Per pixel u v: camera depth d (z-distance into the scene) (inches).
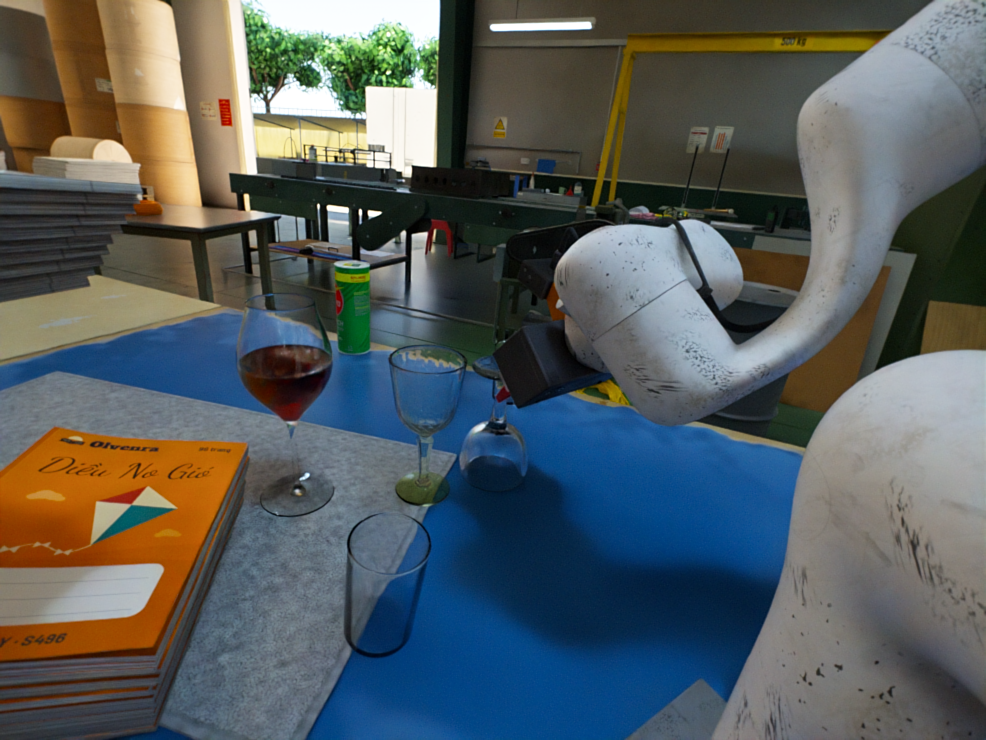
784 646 7.01
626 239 11.47
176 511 15.56
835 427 6.46
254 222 95.43
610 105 245.66
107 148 285.23
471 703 13.86
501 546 19.77
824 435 6.60
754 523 22.51
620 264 11.35
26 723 11.41
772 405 82.53
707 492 24.51
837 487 6.13
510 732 13.23
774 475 26.52
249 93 342.98
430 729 13.13
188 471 17.50
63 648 11.02
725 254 13.64
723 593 18.43
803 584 6.64
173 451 18.44
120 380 30.52
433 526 20.53
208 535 15.10
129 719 12.05
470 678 14.54
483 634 15.95
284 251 174.51
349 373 34.41
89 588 12.55
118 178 249.43
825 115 9.64
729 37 187.99
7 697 11.06
